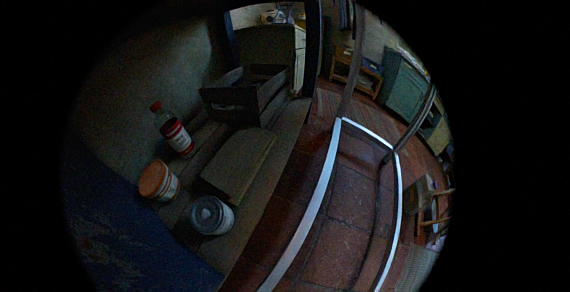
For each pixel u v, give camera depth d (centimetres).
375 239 33.9
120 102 19.4
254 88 28.3
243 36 43.0
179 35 21.2
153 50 17.7
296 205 49.0
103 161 20.2
